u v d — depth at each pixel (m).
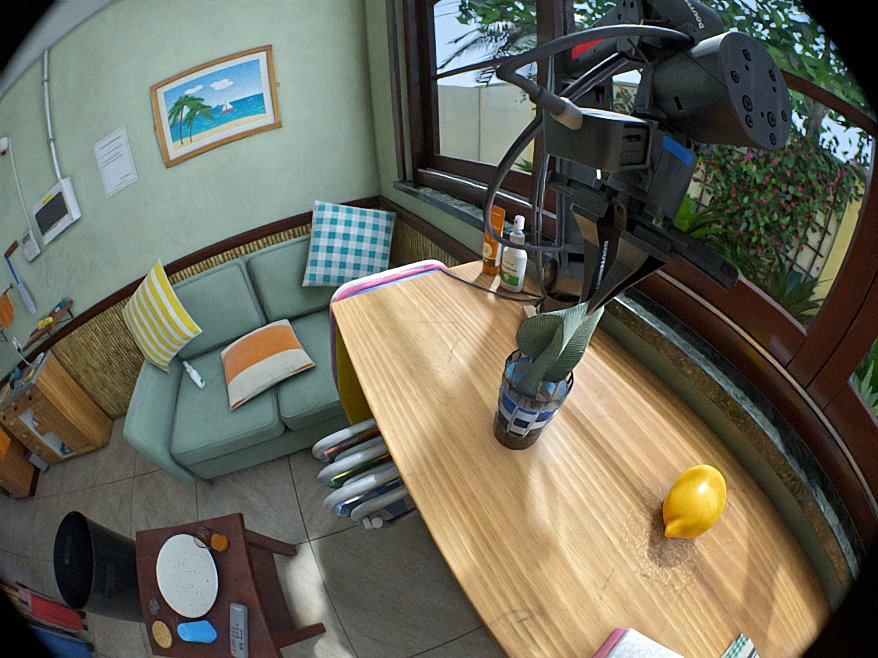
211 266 1.169
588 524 0.214
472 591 0.180
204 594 0.358
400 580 0.772
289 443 1.009
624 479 0.243
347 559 0.830
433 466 0.286
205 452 0.783
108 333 0.951
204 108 0.709
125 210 0.741
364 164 1.263
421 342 0.437
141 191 0.751
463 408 0.342
